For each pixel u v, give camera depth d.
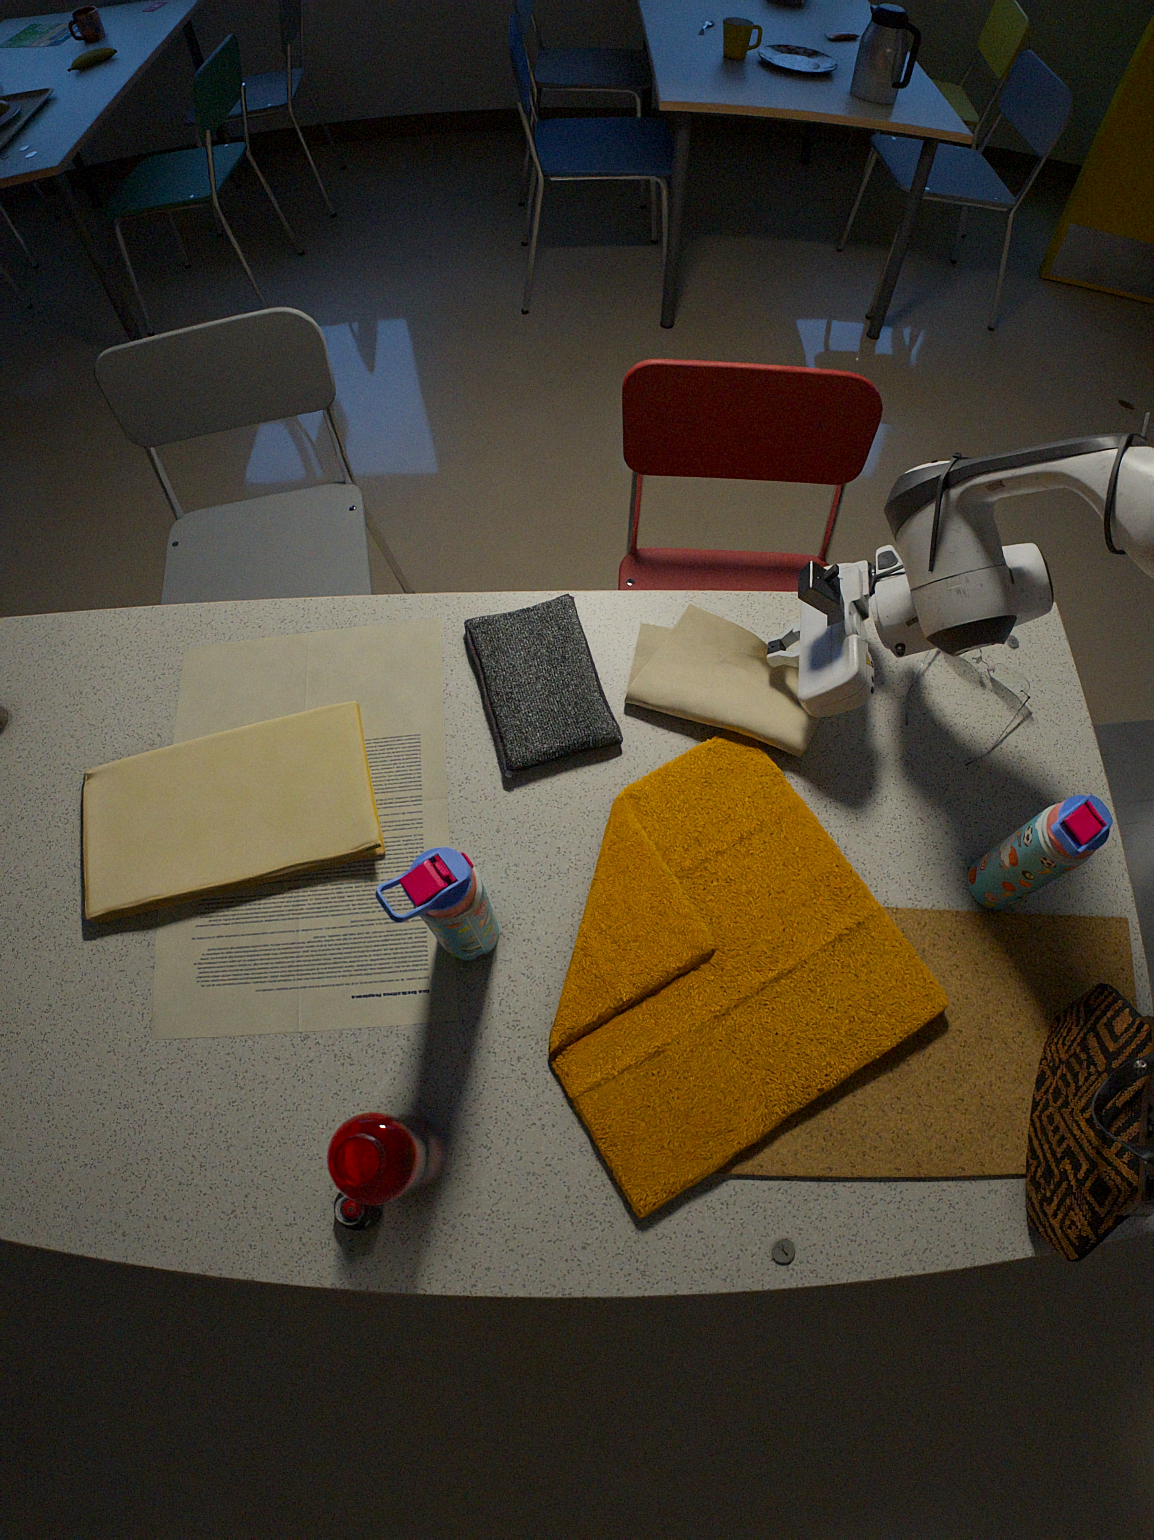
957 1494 1.142
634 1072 0.772
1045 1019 0.788
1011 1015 0.791
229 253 2.529
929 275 2.448
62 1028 0.794
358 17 2.364
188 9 2.050
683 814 0.875
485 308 2.336
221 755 0.900
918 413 2.155
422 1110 0.768
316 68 2.540
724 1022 0.787
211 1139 0.754
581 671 0.927
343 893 0.855
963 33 2.333
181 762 0.898
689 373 1.076
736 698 0.922
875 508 2.006
